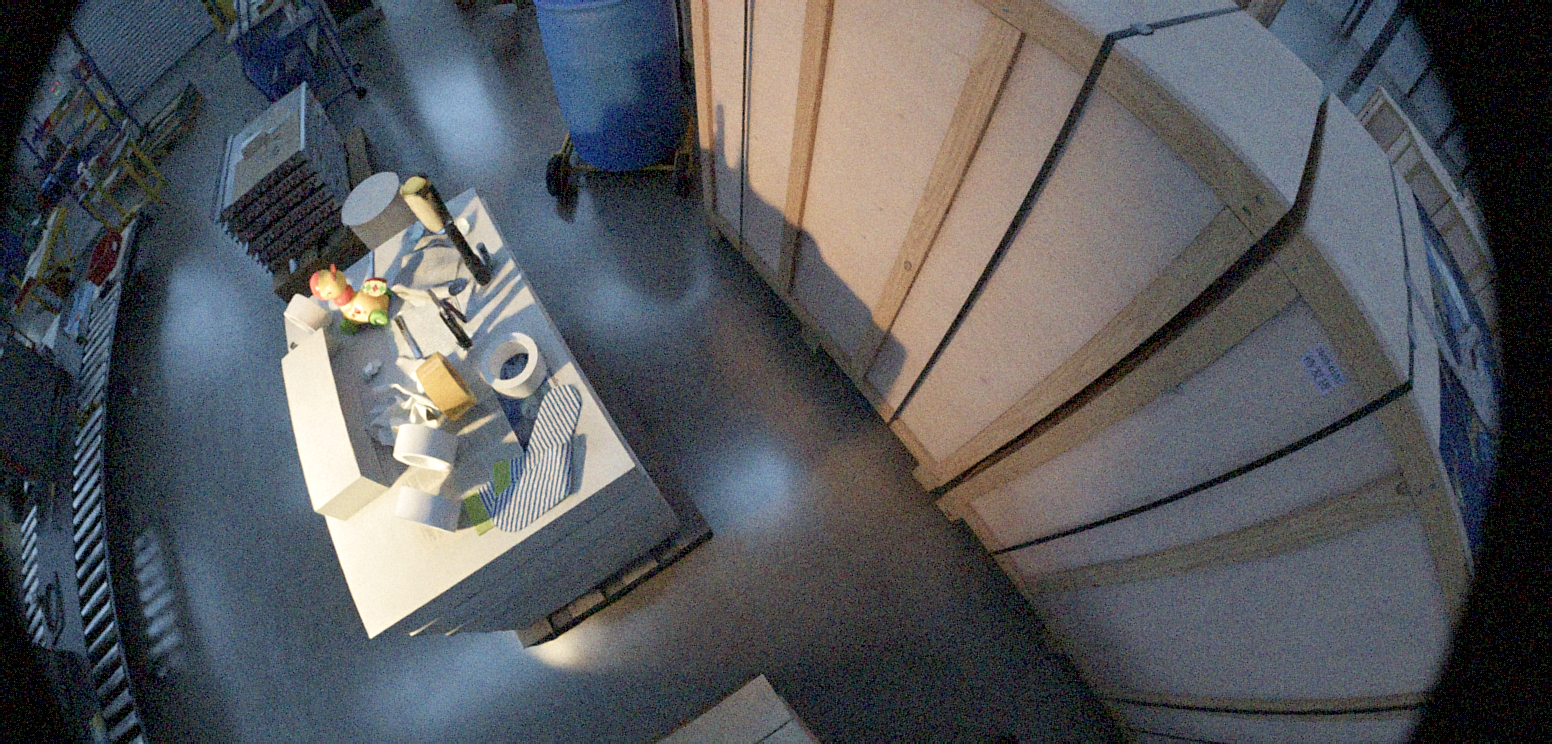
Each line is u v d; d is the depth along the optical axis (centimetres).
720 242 206.4
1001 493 129.4
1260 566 58.4
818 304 166.1
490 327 92.0
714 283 198.5
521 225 211.9
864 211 117.5
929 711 135.4
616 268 201.5
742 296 196.2
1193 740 84.2
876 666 142.3
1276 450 50.6
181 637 125.3
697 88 145.2
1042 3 49.8
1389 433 29.9
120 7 257.6
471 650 141.2
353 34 319.5
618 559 130.8
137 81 376.3
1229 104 42.3
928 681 139.6
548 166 203.3
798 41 99.0
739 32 113.6
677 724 133.0
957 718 133.8
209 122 293.9
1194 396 62.8
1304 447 45.5
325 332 83.6
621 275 200.1
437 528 74.7
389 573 72.4
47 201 307.2
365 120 256.5
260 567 145.2
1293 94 50.6
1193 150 44.0
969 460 132.2
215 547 145.8
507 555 77.3
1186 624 80.9
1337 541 41.7
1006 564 140.9
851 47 87.9
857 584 153.3
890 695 138.2
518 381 82.1
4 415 81.2
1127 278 65.6
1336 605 42.4
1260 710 60.4
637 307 194.0
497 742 128.8
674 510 150.7
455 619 88.4
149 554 138.5
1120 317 68.5
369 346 90.4
